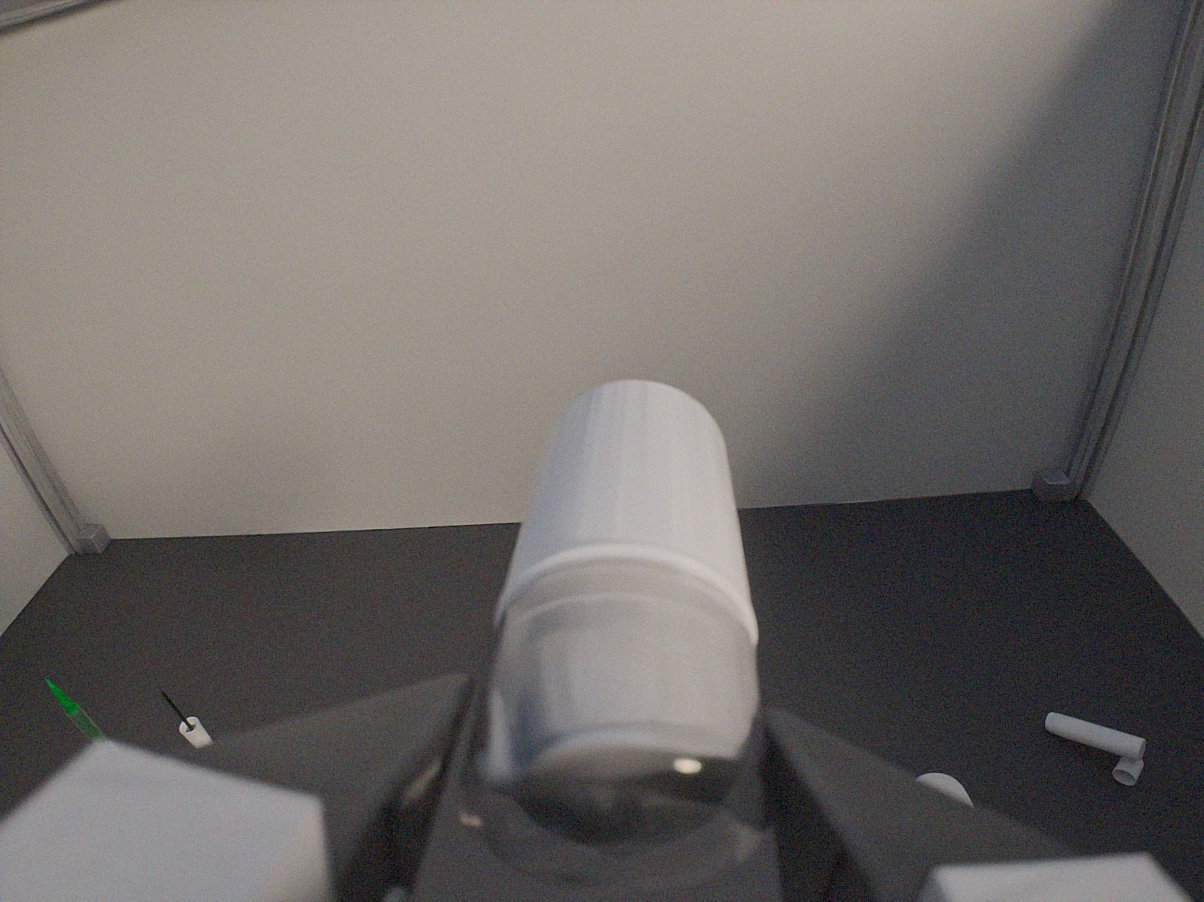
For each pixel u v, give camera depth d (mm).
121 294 524
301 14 403
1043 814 359
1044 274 509
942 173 466
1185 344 459
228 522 680
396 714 87
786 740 95
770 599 552
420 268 519
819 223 494
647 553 109
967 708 437
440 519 672
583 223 498
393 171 473
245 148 458
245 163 465
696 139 460
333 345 558
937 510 628
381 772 68
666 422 147
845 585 557
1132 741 352
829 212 489
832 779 80
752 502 655
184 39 406
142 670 525
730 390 582
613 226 499
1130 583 512
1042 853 58
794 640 512
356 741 76
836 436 608
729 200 486
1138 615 480
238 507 667
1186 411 465
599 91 441
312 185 477
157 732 467
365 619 570
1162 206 438
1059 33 397
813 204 486
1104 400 545
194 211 485
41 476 619
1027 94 426
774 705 462
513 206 490
